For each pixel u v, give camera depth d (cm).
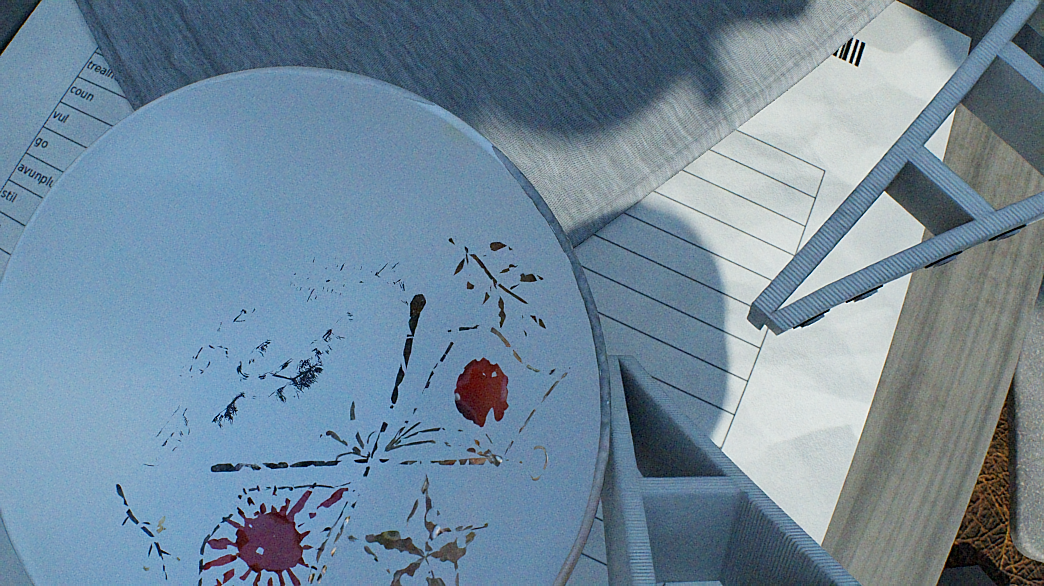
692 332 19.5
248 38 21.2
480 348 9.5
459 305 9.6
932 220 8.5
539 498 8.7
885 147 21.1
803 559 7.0
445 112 8.6
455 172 8.9
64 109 21.0
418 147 9.0
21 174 20.4
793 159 20.9
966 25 22.5
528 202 8.4
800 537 7.1
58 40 21.6
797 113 21.3
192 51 21.1
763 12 21.5
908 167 7.8
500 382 9.4
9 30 21.9
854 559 18.0
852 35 21.6
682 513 7.9
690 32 21.3
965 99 8.7
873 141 21.1
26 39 21.7
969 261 20.3
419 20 21.1
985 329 19.7
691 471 8.5
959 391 19.2
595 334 8.2
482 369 9.5
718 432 18.8
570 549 8.1
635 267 19.9
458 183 9.0
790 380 19.2
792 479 18.5
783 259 20.1
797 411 18.9
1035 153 8.3
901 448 18.8
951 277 20.1
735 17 21.4
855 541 18.1
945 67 21.9
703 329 19.5
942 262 8.3
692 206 20.4
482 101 20.7
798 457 18.6
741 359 19.3
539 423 8.9
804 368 19.3
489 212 8.9
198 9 21.5
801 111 21.3
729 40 21.3
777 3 21.6
